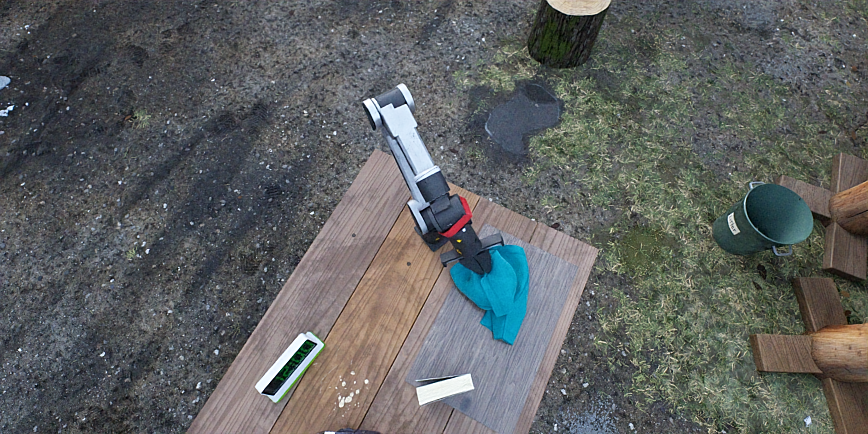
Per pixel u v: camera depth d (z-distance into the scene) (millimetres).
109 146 2080
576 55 2205
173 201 1964
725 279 1822
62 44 2335
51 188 1989
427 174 792
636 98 2203
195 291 1800
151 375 1669
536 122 2142
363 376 962
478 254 906
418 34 2372
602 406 1630
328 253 1076
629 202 1969
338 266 1063
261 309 1771
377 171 1169
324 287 1042
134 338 1724
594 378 1669
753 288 1812
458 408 935
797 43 2354
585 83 2240
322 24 2399
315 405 938
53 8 2442
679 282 1821
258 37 2360
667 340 1727
